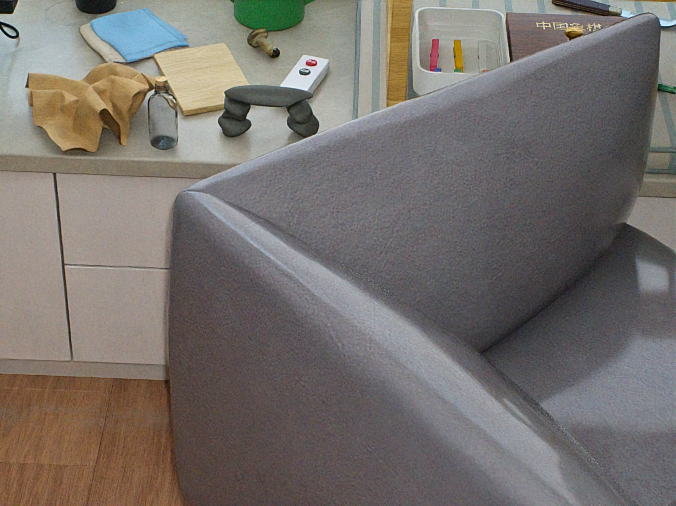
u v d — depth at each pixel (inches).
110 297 89.49
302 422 58.63
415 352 54.66
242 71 90.67
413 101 67.65
